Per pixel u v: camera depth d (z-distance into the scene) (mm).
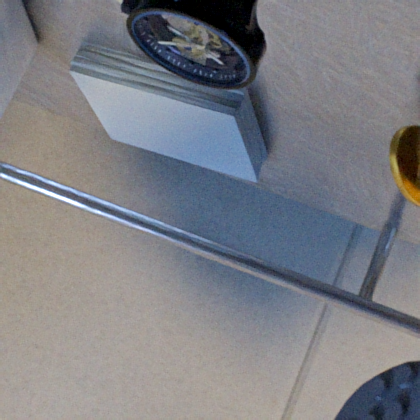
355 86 384
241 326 580
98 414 567
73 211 612
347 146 438
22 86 535
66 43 458
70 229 608
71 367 578
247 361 573
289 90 410
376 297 581
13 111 639
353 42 354
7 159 627
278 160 485
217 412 563
